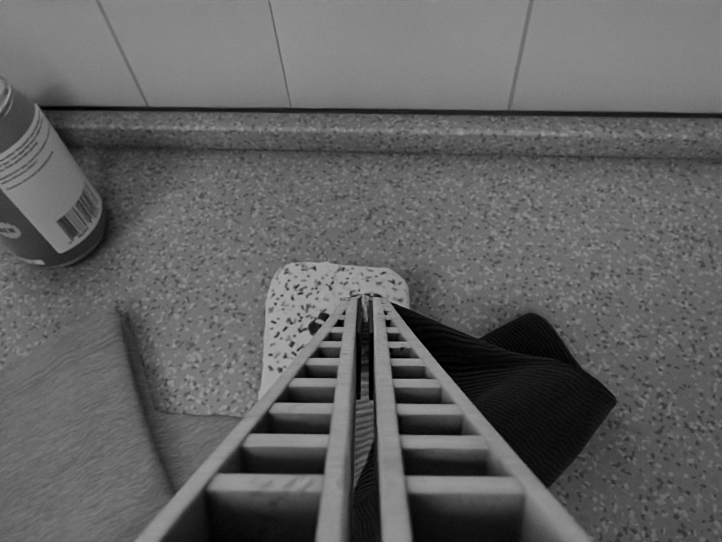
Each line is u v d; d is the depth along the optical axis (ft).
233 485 0.205
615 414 0.955
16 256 1.169
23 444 0.935
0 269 1.223
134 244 1.234
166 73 1.276
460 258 1.151
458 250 1.162
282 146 1.340
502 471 0.218
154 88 1.316
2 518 0.870
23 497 0.882
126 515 0.842
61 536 0.839
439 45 1.145
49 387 0.996
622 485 0.893
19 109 0.961
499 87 1.217
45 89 1.352
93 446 0.908
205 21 1.152
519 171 1.267
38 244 1.109
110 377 0.987
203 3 1.118
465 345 0.567
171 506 0.190
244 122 1.316
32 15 1.181
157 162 1.367
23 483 0.894
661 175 1.231
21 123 0.958
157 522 0.182
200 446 0.967
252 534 0.208
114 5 1.142
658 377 0.985
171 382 1.048
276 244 1.205
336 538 0.174
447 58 1.169
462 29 1.110
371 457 0.543
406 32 1.128
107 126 1.347
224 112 1.342
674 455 0.912
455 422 0.263
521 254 1.145
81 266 1.211
